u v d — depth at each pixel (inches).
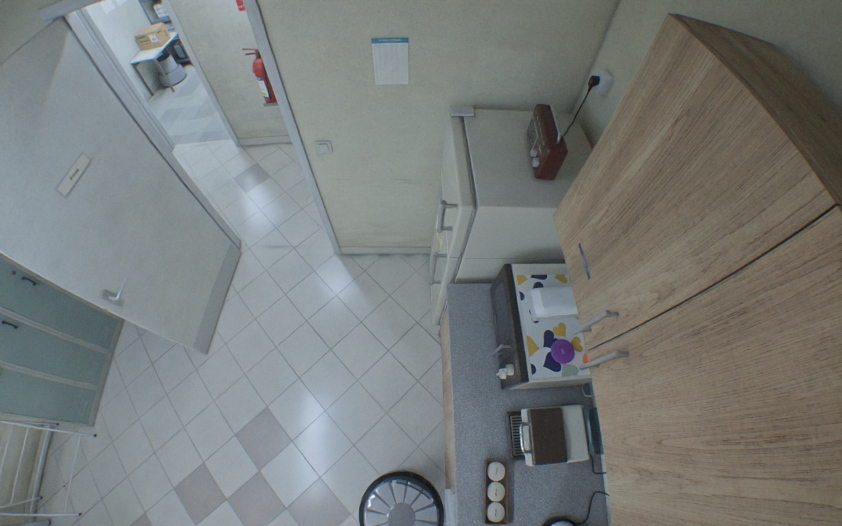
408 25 43.28
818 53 13.86
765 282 12.43
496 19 41.88
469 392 49.55
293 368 85.80
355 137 62.62
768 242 12.28
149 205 63.09
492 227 45.85
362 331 91.04
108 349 84.34
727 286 14.93
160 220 66.93
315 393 82.41
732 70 13.61
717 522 12.79
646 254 22.42
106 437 73.70
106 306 52.89
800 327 10.31
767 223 12.32
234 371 85.16
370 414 79.67
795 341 10.50
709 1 22.80
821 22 12.96
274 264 102.53
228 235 98.55
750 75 13.41
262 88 101.87
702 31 16.08
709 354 15.91
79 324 74.28
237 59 97.95
